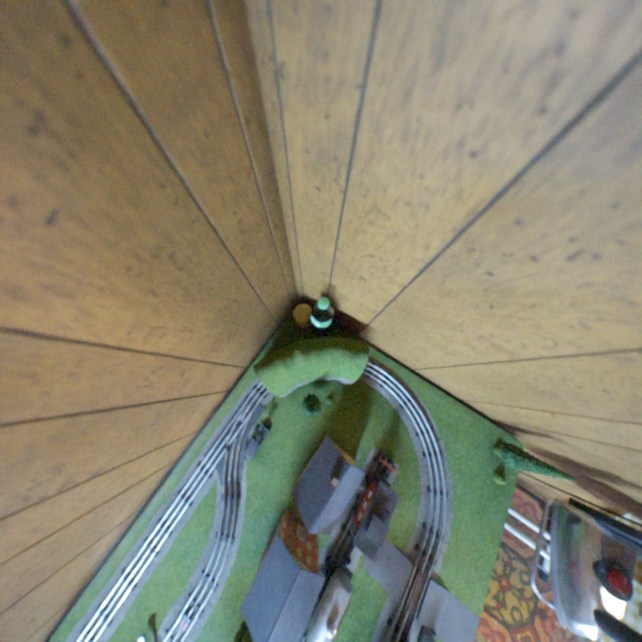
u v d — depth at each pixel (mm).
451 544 455
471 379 436
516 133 125
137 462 376
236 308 389
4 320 131
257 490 506
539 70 103
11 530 216
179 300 256
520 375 323
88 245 149
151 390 302
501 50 105
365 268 338
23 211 115
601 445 346
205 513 491
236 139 205
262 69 181
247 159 229
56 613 408
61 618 441
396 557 448
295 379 496
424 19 111
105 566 458
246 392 595
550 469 399
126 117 131
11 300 129
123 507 423
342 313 581
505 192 152
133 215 164
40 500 230
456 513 476
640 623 359
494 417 537
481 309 260
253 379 609
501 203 159
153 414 339
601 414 284
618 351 199
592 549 368
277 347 645
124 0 105
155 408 335
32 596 308
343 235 303
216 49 151
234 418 561
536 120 117
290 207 324
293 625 337
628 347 189
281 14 144
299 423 560
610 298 166
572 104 106
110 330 199
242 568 451
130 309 205
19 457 185
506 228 171
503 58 107
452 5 103
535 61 102
